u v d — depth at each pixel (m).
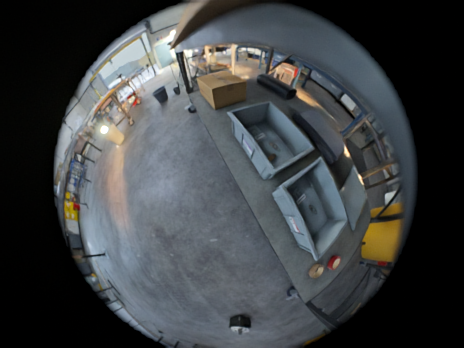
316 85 1.815
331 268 0.308
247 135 0.433
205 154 0.957
